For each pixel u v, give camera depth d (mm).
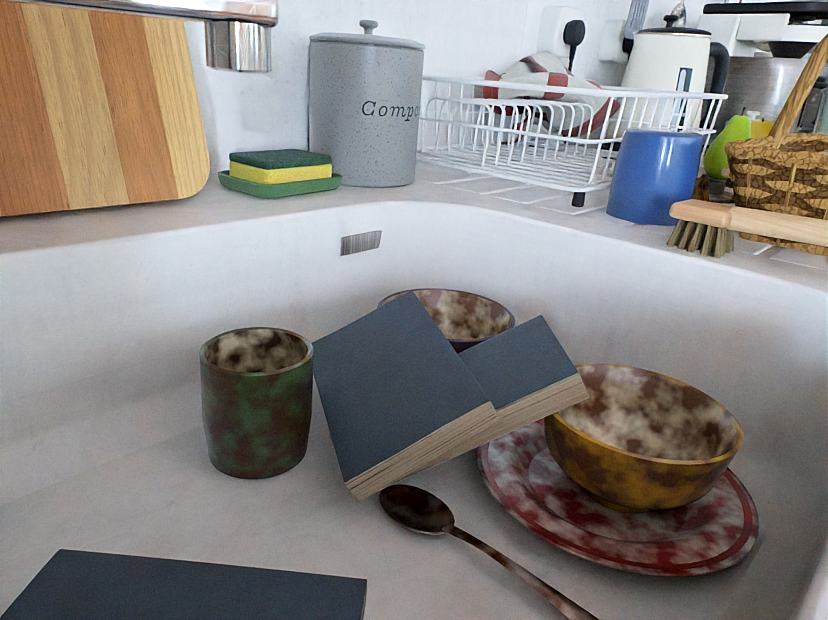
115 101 520
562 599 365
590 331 601
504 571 394
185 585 341
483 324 652
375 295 680
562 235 602
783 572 404
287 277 585
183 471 463
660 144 613
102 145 514
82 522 409
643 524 439
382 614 357
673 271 538
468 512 443
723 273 511
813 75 648
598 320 593
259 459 449
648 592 388
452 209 667
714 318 523
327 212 600
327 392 488
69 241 441
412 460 410
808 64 649
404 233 672
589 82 1035
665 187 623
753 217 513
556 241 607
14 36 467
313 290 614
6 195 466
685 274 532
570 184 702
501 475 457
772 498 479
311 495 448
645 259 552
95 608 324
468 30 977
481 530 427
